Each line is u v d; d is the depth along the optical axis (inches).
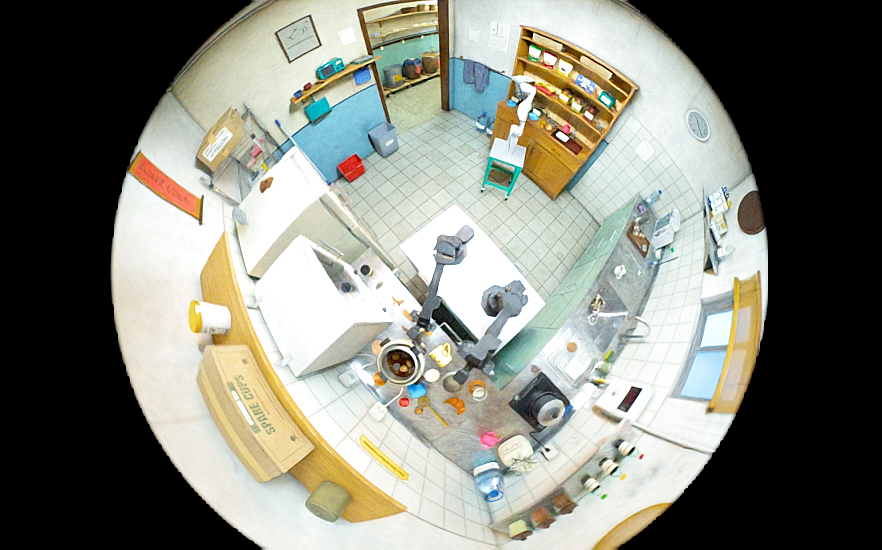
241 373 10.31
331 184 86.85
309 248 29.08
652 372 24.67
